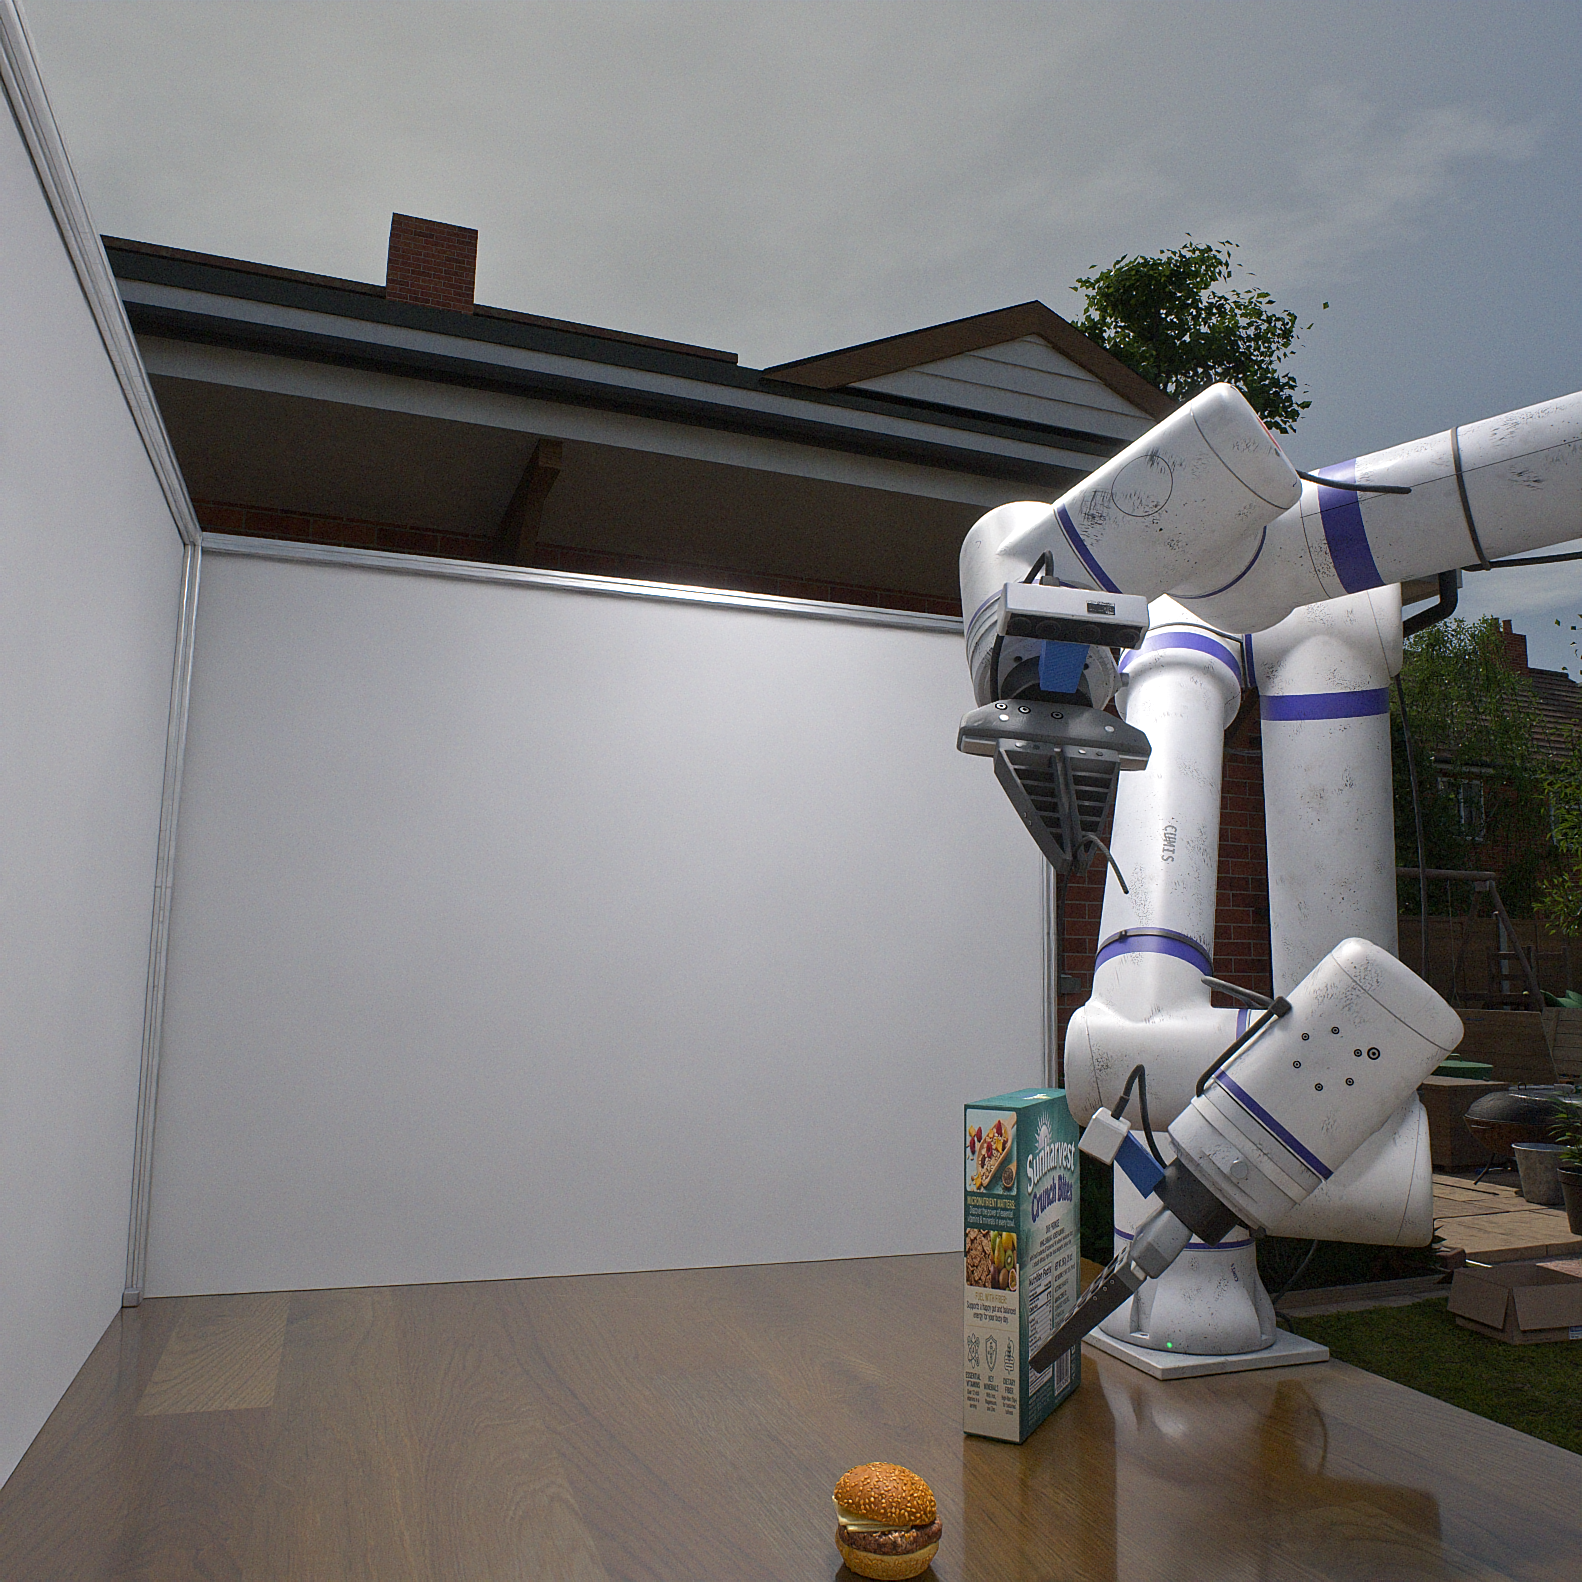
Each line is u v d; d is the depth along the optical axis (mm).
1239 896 5882
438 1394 1244
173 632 1627
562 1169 1748
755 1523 967
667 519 4607
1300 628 1307
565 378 3749
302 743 1705
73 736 1105
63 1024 1132
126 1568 866
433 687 1771
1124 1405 1245
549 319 14147
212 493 4399
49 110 813
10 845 924
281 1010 1656
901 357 4263
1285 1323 4098
